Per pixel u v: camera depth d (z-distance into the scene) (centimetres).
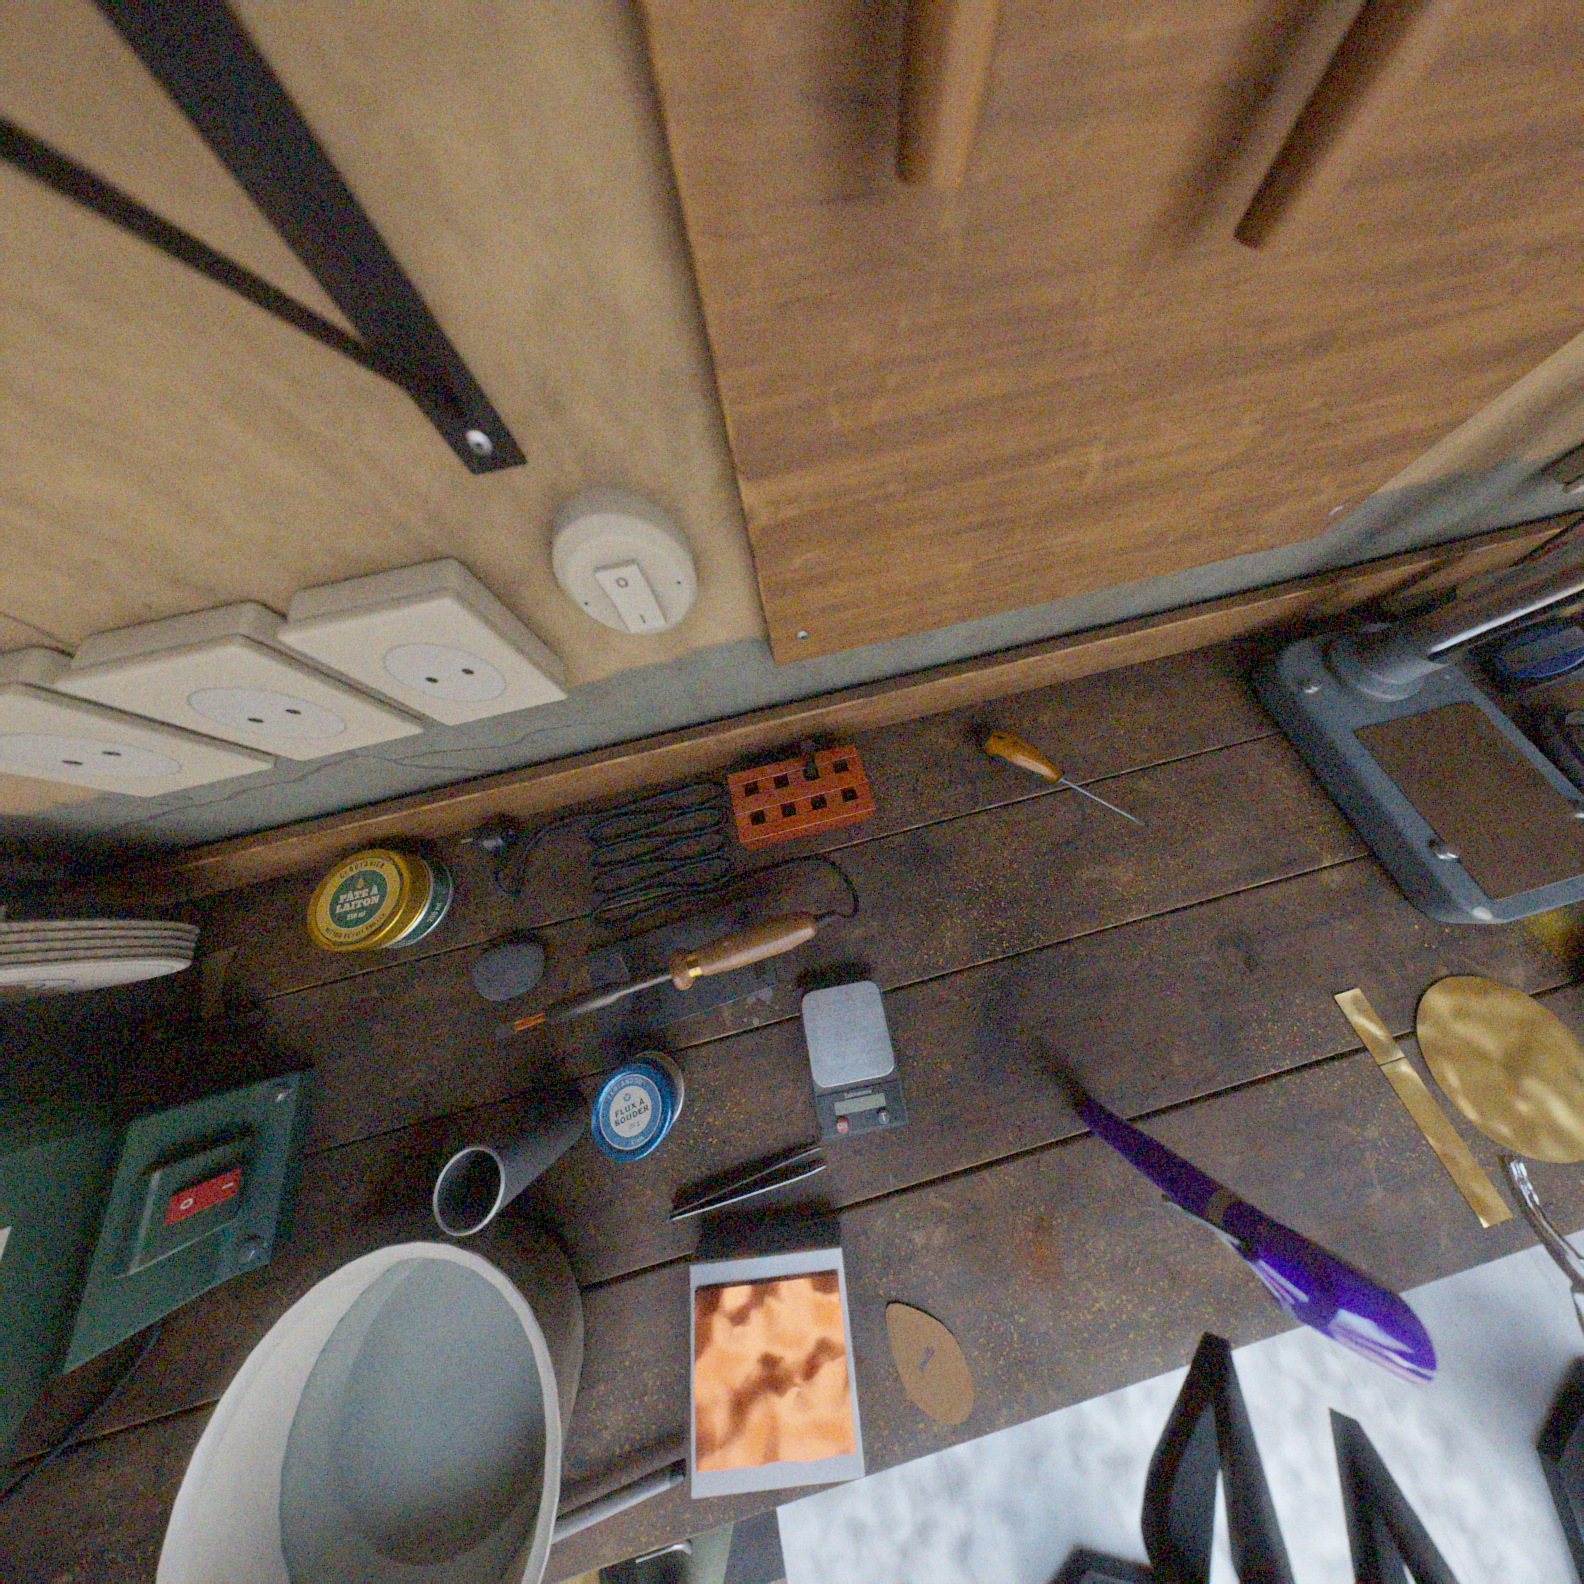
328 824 34.6
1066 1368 26.7
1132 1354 26.8
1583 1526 27.5
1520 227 15.6
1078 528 24.5
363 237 10.3
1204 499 24.9
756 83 9.2
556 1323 25.1
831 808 36.0
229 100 8.5
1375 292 16.4
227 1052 35.2
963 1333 27.5
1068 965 35.0
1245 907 36.0
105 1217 25.1
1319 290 15.9
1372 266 15.6
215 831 34.0
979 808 40.1
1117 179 11.9
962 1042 33.3
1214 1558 28.2
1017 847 38.6
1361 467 25.7
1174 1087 31.7
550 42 9.0
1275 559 36.3
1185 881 36.9
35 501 13.5
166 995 37.1
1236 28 10.0
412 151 9.7
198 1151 28.9
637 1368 27.5
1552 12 11.0
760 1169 30.8
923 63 7.8
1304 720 39.3
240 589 17.5
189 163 9.2
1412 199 14.0
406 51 8.7
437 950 37.5
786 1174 30.8
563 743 34.9
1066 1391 26.4
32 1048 32.0
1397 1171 29.5
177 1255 27.1
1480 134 12.9
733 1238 29.4
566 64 9.2
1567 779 35.7
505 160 10.1
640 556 18.2
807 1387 25.3
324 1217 31.0
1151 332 15.8
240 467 14.0
